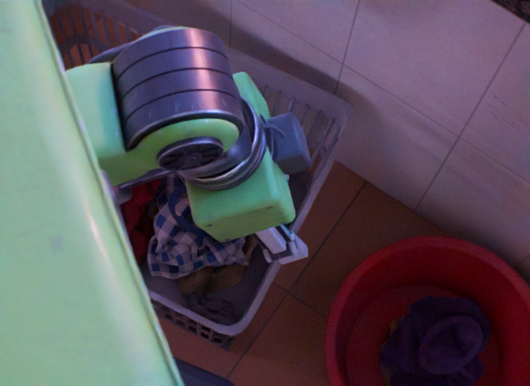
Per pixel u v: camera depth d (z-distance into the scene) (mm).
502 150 1137
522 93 1008
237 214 545
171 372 140
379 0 1039
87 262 133
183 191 1309
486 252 1308
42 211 136
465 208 1335
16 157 139
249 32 1306
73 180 139
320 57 1238
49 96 145
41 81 145
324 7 1126
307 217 1445
